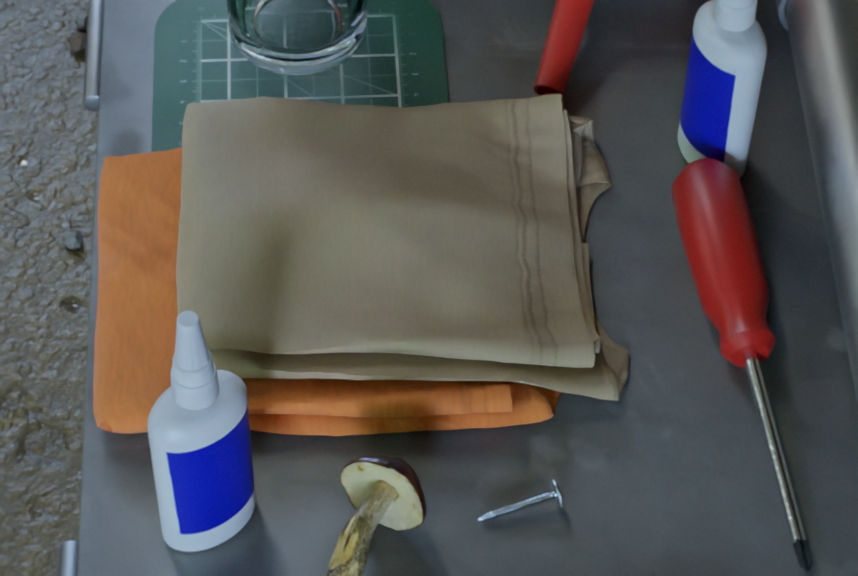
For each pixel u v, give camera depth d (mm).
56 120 2157
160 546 857
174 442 797
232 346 882
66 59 2209
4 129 2149
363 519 838
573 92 1009
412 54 1019
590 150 984
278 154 948
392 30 1029
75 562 967
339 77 1010
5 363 1974
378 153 954
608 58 1023
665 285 940
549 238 939
